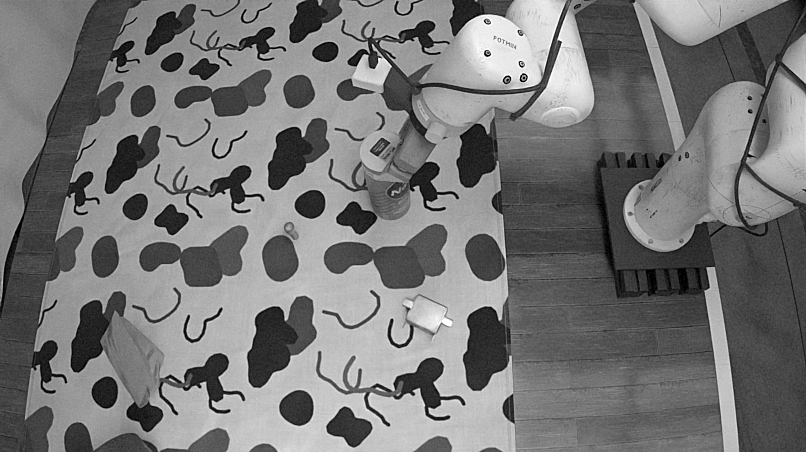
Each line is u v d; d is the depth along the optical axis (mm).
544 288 797
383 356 763
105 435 716
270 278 815
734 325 1511
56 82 973
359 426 723
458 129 529
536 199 857
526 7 478
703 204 632
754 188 457
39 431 715
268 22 1032
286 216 857
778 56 445
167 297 806
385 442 714
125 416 729
